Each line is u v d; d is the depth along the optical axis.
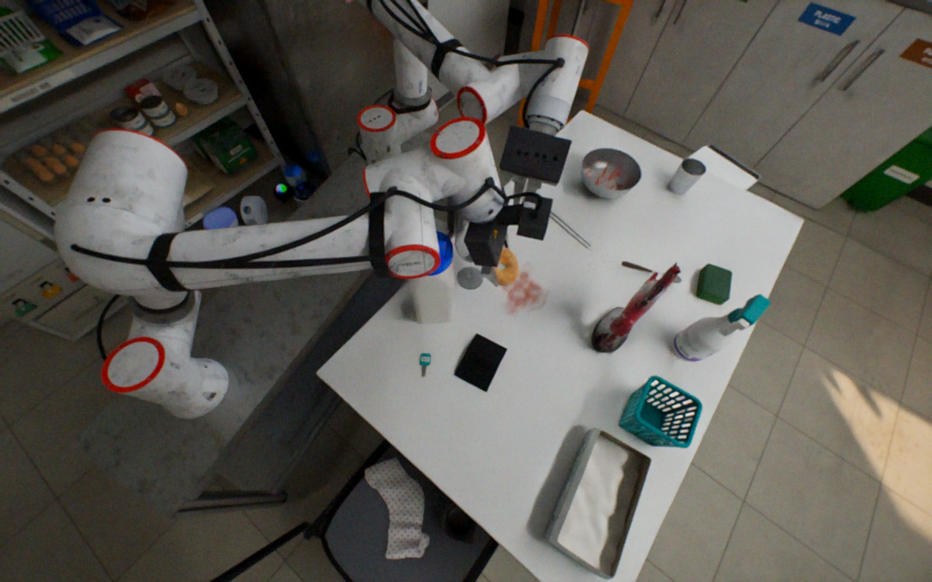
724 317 0.739
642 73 2.120
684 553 1.314
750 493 1.406
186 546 1.294
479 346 0.865
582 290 0.948
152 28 1.292
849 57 1.571
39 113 1.457
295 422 1.287
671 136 2.260
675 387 0.722
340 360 0.851
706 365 0.863
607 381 0.841
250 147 1.867
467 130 0.505
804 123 1.816
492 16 2.202
